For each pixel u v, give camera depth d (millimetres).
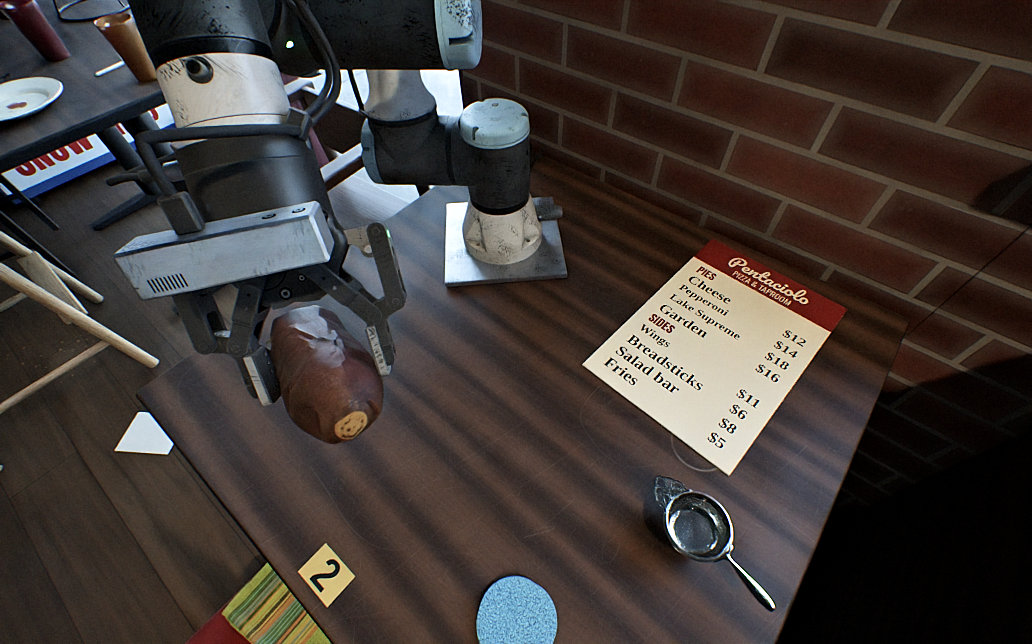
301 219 218
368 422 307
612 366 606
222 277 223
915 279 642
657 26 648
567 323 654
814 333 629
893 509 886
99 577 1156
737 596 451
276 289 295
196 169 251
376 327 317
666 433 553
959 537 669
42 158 1974
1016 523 587
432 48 314
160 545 1197
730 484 515
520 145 582
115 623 1096
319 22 306
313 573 472
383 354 323
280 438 562
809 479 516
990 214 543
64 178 2062
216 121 248
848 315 650
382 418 574
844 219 652
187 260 215
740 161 695
